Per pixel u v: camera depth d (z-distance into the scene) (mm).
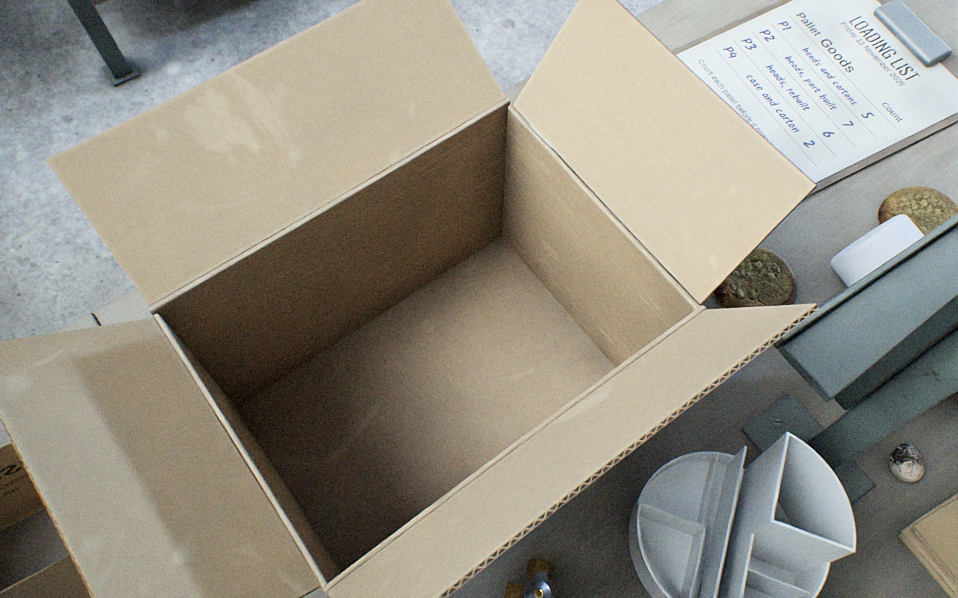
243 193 593
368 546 707
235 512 502
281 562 495
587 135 619
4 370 490
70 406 495
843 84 928
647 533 714
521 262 829
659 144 584
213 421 539
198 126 587
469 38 648
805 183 527
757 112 911
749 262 823
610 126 606
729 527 663
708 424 762
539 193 699
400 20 633
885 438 759
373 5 628
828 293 822
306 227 609
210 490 503
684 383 467
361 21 624
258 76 601
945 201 856
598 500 730
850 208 865
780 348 628
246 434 634
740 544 671
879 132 900
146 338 558
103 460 482
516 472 490
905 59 943
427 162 646
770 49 949
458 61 645
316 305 707
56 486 458
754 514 656
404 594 422
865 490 733
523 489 458
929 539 694
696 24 972
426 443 746
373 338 791
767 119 907
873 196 871
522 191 728
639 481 738
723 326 520
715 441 755
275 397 764
